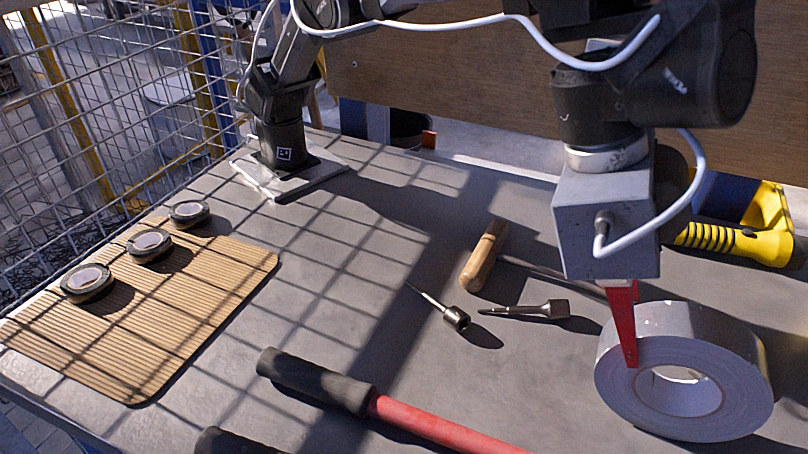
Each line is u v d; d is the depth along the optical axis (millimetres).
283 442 469
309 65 676
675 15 270
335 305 604
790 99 609
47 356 540
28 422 1194
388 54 796
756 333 571
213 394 508
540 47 694
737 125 649
